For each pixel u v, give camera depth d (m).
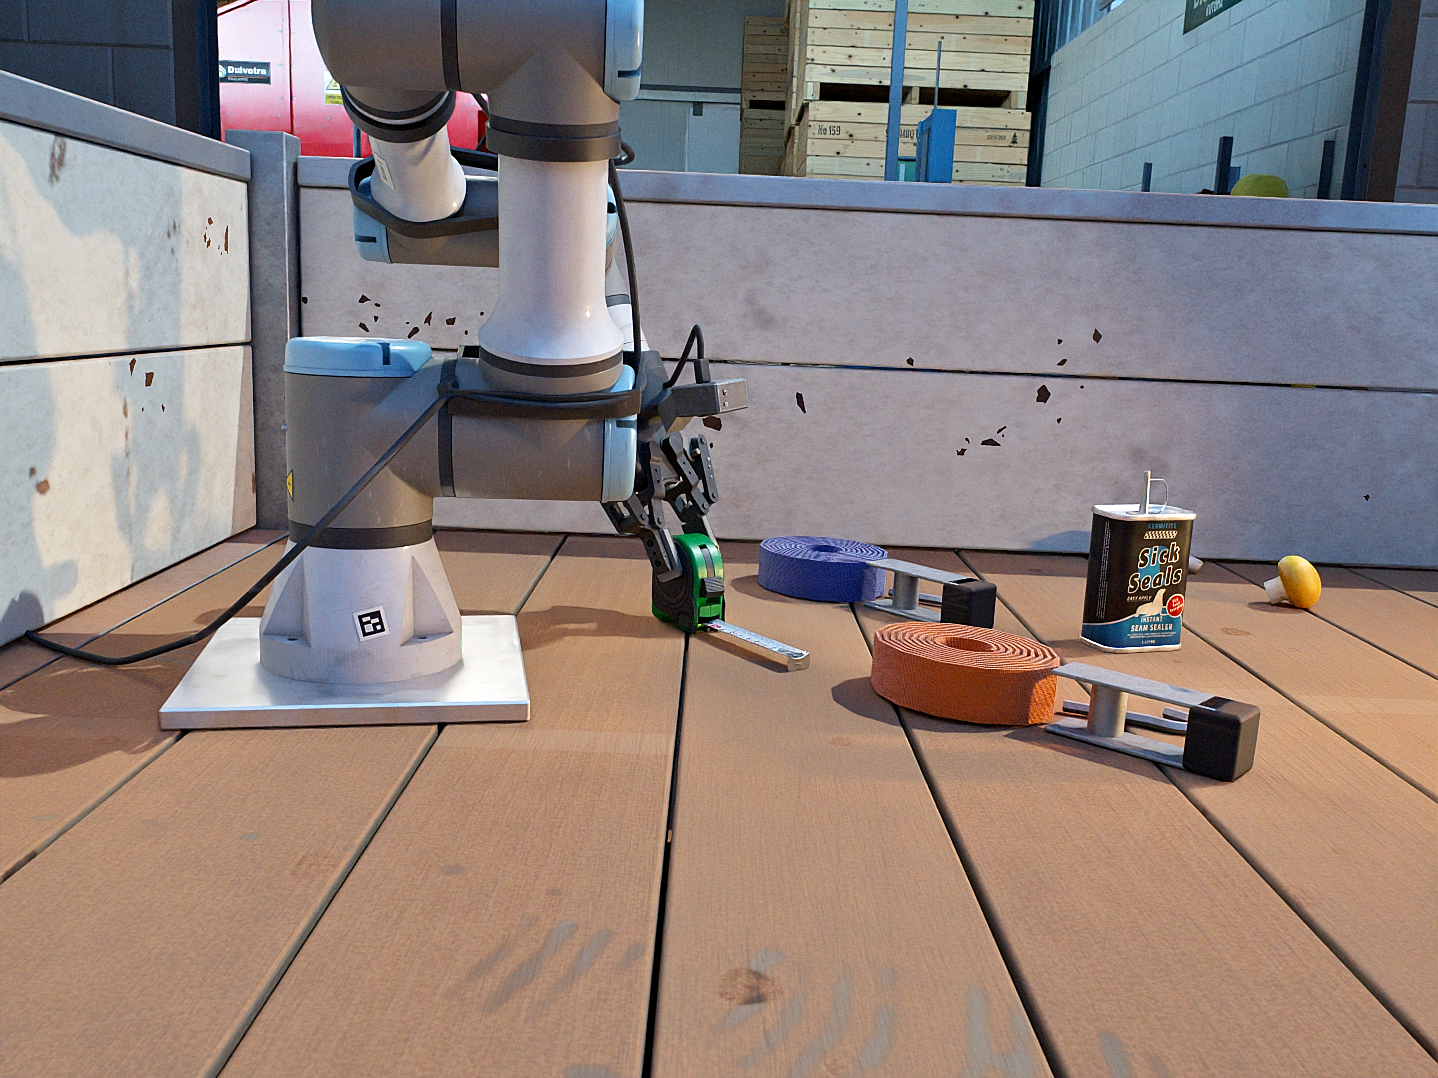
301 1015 0.438
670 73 19.993
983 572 1.239
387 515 0.770
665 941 0.500
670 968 0.479
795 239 1.276
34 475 0.869
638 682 0.835
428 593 0.794
